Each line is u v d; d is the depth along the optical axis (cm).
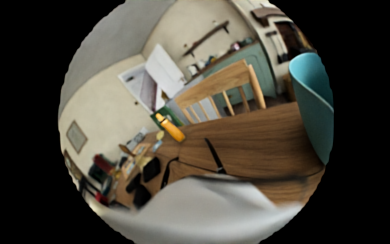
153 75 217.9
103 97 127.3
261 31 64.9
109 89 137.3
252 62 92.8
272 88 101.3
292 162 8.6
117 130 142.5
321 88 5.4
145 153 47.3
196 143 27.4
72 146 60.3
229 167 15.4
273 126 15.3
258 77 102.1
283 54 67.8
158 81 227.0
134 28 96.2
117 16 38.7
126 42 116.5
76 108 79.1
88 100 102.1
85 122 95.2
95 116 112.8
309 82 7.2
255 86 24.3
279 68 85.4
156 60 181.6
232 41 113.4
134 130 167.6
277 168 9.8
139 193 19.1
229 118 26.6
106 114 130.1
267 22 48.2
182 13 98.9
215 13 86.3
